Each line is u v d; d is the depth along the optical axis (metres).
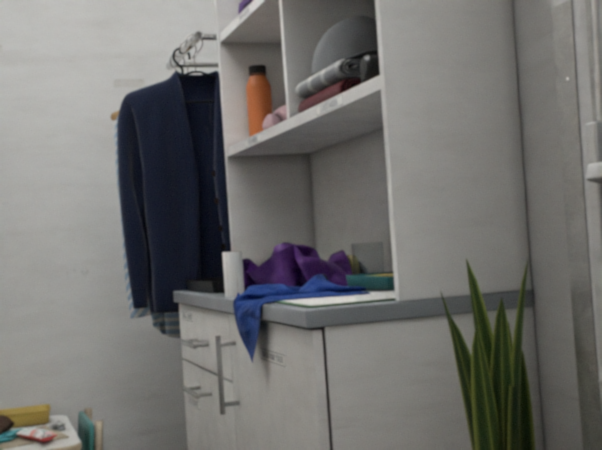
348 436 1.609
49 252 3.120
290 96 2.200
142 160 2.769
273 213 2.772
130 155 2.767
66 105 3.154
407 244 1.656
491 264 1.706
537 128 1.687
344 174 2.552
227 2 2.751
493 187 1.713
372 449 1.622
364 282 2.075
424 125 1.674
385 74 1.654
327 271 2.231
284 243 2.304
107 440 3.157
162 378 3.221
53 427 2.808
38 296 3.104
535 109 1.690
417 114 1.671
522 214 1.730
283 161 2.788
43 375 3.101
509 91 1.730
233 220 2.734
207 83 2.875
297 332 1.673
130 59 3.225
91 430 2.716
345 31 2.036
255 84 2.673
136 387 3.193
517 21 1.730
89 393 3.144
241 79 2.756
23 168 3.104
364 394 1.621
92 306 3.156
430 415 1.658
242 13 2.495
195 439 2.575
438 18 1.690
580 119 1.263
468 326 1.688
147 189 2.765
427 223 1.670
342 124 2.156
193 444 2.605
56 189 3.134
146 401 3.201
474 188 1.701
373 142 2.353
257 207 2.758
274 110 2.785
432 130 1.679
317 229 2.784
